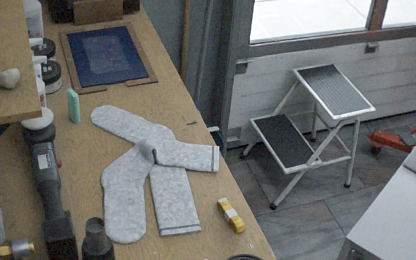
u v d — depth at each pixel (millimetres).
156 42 1831
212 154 1442
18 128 1471
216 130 2516
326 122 2692
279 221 2486
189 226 1260
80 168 1380
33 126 1308
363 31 2605
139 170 1379
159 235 1244
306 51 2555
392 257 1293
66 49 1754
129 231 1235
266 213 2517
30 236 1208
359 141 2936
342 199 2612
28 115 1012
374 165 2805
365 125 3045
